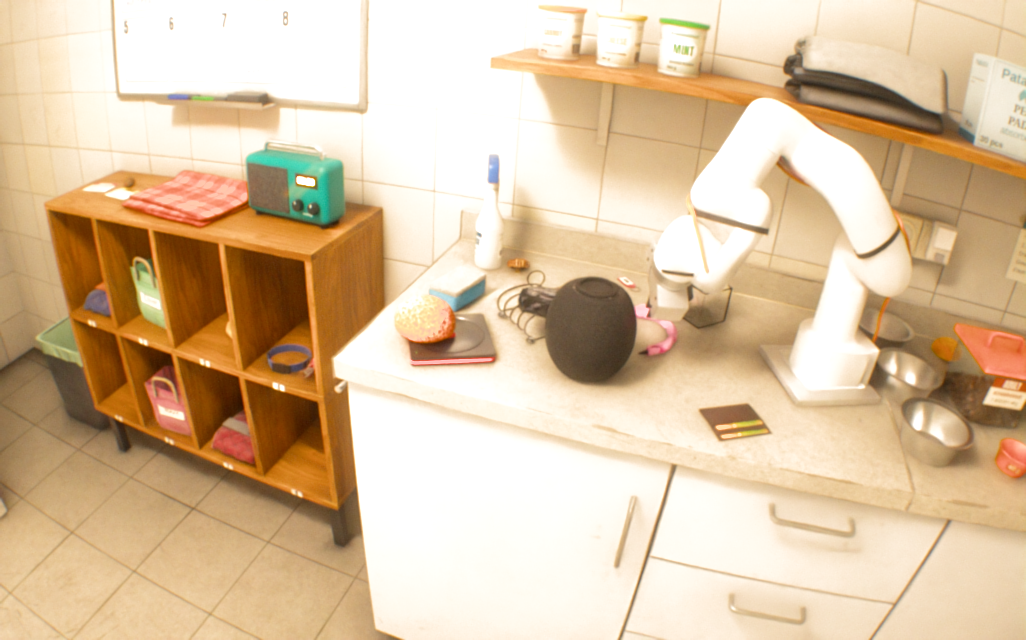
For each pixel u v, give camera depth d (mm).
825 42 935
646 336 1192
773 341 1208
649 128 1308
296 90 1507
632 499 1004
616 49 1079
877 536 901
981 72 920
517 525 1124
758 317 1293
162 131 1715
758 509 949
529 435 1022
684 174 1328
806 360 1049
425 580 1289
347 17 1381
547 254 1490
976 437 949
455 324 1110
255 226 1442
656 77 1027
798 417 990
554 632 1241
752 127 849
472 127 1430
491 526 1146
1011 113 892
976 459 895
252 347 1578
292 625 1539
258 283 1550
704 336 1207
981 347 971
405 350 1095
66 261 1681
